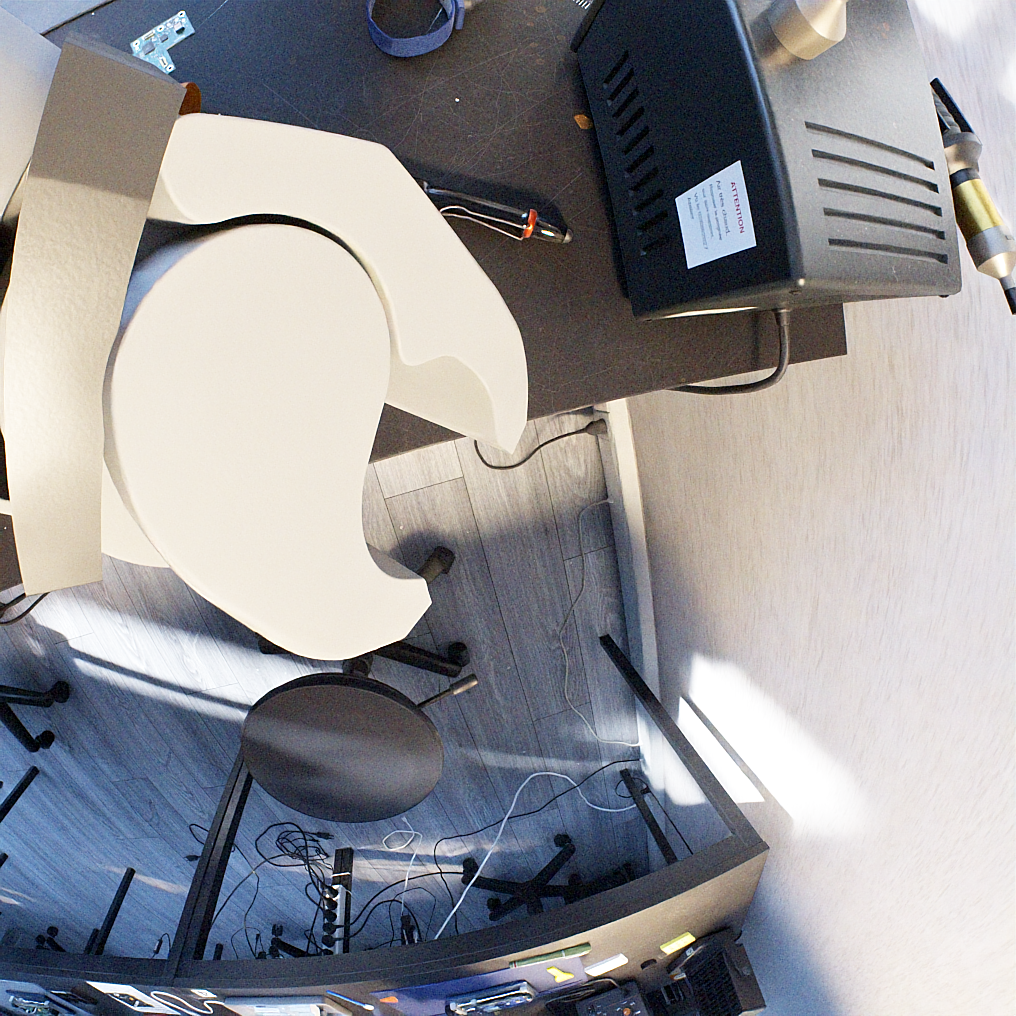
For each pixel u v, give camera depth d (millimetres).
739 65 108
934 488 316
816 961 561
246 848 1250
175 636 985
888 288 142
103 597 909
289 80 181
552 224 229
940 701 334
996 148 156
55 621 888
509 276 249
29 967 379
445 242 65
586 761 1403
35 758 973
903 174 126
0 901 1120
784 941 686
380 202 51
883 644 413
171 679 1014
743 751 798
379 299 59
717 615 806
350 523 75
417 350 71
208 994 439
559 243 240
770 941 751
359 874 1389
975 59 134
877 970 394
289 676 1086
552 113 220
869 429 378
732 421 612
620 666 1108
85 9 120
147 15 137
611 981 623
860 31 101
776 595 610
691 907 571
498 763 1322
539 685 1255
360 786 633
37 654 894
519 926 548
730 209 148
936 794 334
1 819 755
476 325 82
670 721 892
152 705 1022
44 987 388
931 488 320
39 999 386
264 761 586
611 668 1294
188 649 1003
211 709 1065
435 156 217
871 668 436
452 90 205
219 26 155
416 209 56
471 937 539
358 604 89
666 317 253
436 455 1004
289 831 1251
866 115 114
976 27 121
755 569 651
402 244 58
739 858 562
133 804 1104
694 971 653
